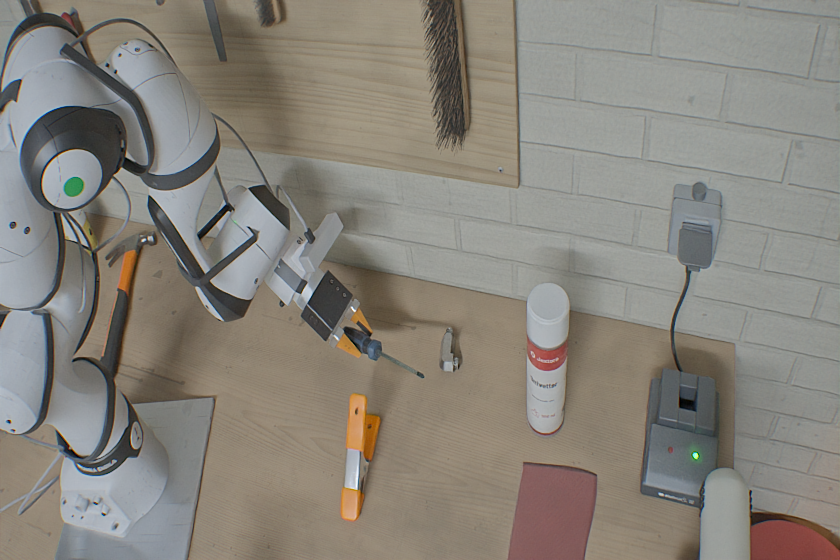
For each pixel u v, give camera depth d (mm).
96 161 704
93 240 1565
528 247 1217
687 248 967
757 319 1123
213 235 1534
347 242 1384
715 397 1080
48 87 690
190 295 1440
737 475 796
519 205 1165
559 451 1111
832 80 831
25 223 757
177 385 1306
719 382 1133
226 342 1350
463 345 1262
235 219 1044
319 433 1199
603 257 1167
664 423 1035
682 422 1020
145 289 1473
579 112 1011
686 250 966
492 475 1105
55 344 905
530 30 958
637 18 887
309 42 1082
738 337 1163
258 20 1025
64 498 1170
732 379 1132
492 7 934
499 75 998
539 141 1070
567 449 1110
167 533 1113
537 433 1131
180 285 1462
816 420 1214
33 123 675
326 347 1306
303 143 1227
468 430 1159
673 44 890
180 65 1213
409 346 1279
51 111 674
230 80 1193
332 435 1193
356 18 1024
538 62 985
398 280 1376
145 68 759
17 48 726
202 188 891
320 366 1283
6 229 742
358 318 1191
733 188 989
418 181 1214
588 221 1132
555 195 1124
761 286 1078
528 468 1100
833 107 852
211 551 1097
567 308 967
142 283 1485
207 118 861
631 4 879
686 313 1175
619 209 1093
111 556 1101
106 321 1435
